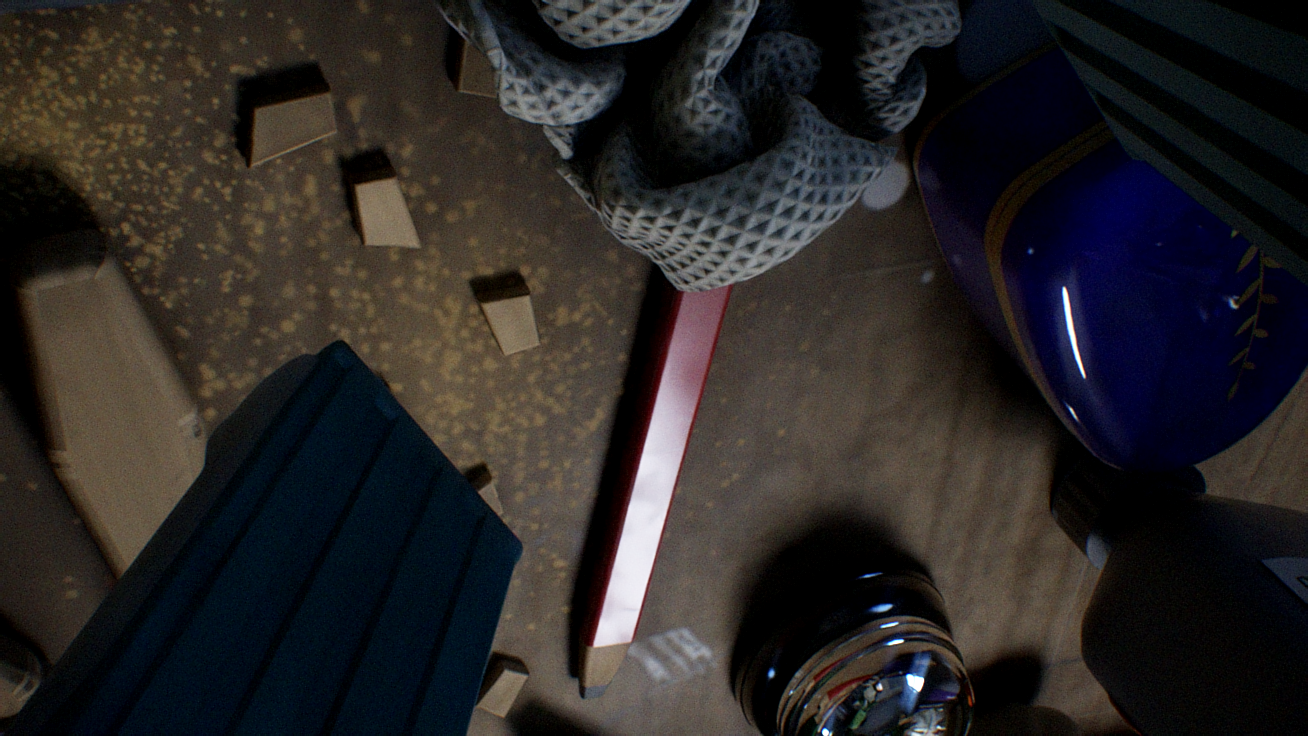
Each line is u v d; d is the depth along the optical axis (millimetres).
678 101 229
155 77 225
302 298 259
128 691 72
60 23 216
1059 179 254
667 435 303
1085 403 279
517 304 273
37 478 260
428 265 265
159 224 240
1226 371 282
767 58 241
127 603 78
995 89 282
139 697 71
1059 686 440
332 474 99
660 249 242
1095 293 258
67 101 222
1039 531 388
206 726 75
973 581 390
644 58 240
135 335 234
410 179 253
